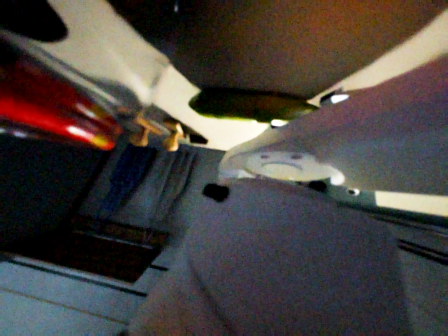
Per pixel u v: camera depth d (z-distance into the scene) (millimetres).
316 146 52
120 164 874
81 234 767
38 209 648
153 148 970
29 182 594
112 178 836
